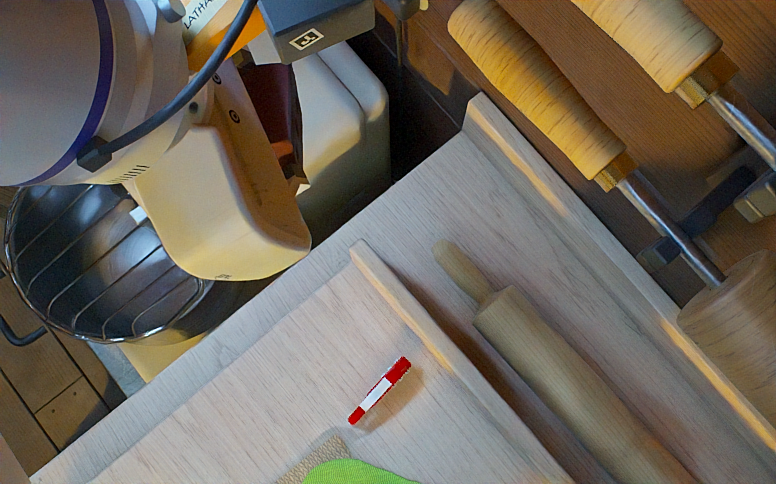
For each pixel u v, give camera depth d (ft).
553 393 2.267
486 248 2.523
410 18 2.479
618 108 1.741
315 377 2.377
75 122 0.916
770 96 1.283
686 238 1.275
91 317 3.532
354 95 2.670
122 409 2.413
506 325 2.292
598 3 0.930
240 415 2.352
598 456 2.260
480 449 2.331
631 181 1.295
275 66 1.641
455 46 2.317
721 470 2.375
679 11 0.905
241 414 2.353
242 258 1.232
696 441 2.394
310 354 2.391
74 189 3.445
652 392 2.425
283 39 1.025
